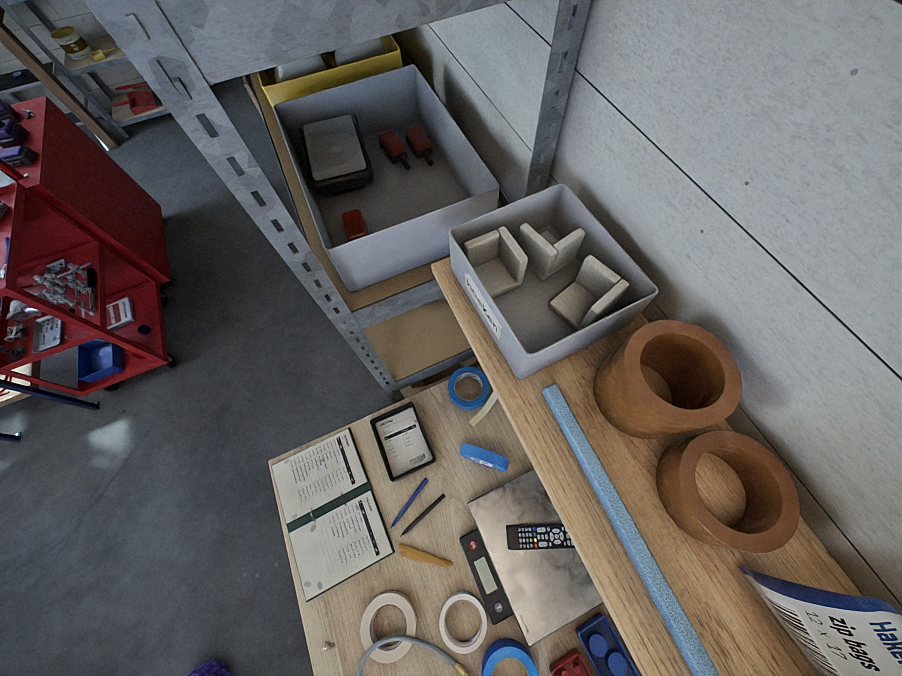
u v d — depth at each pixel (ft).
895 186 0.696
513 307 1.562
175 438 6.165
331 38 0.942
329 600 2.680
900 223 0.710
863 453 0.942
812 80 0.746
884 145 0.688
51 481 5.926
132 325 6.642
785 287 0.958
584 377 1.427
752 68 0.833
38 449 6.158
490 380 1.454
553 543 2.637
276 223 8.185
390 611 2.640
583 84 1.335
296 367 6.657
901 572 0.973
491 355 1.480
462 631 2.577
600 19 1.157
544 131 1.506
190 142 9.492
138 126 9.848
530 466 3.037
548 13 1.356
